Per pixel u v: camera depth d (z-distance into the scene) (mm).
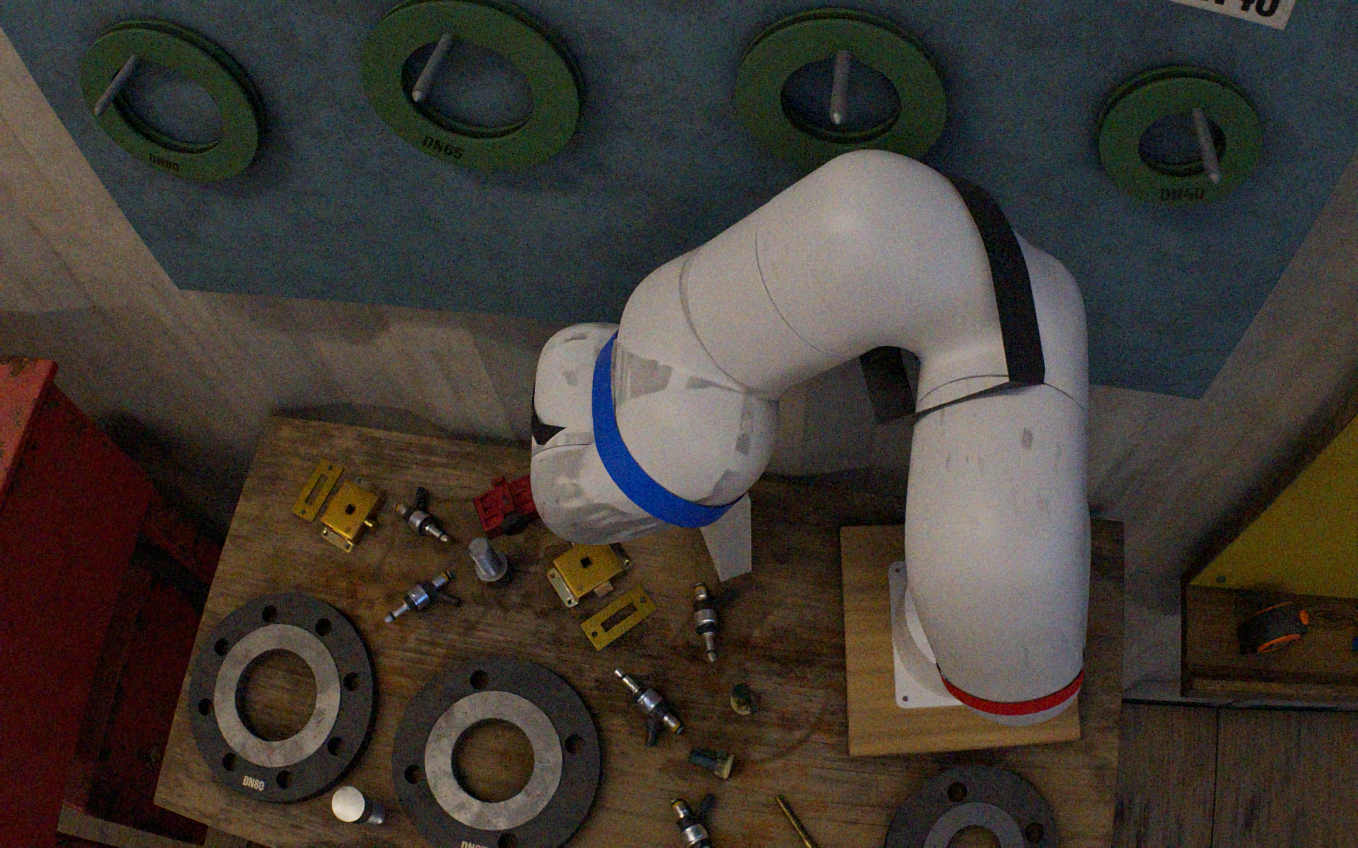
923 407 417
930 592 396
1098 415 739
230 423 1158
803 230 387
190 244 703
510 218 621
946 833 734
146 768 1117
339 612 879
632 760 801
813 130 501
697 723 812
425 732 806
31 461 767
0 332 1052
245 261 714
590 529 530
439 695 822
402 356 868
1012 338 379
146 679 1122
